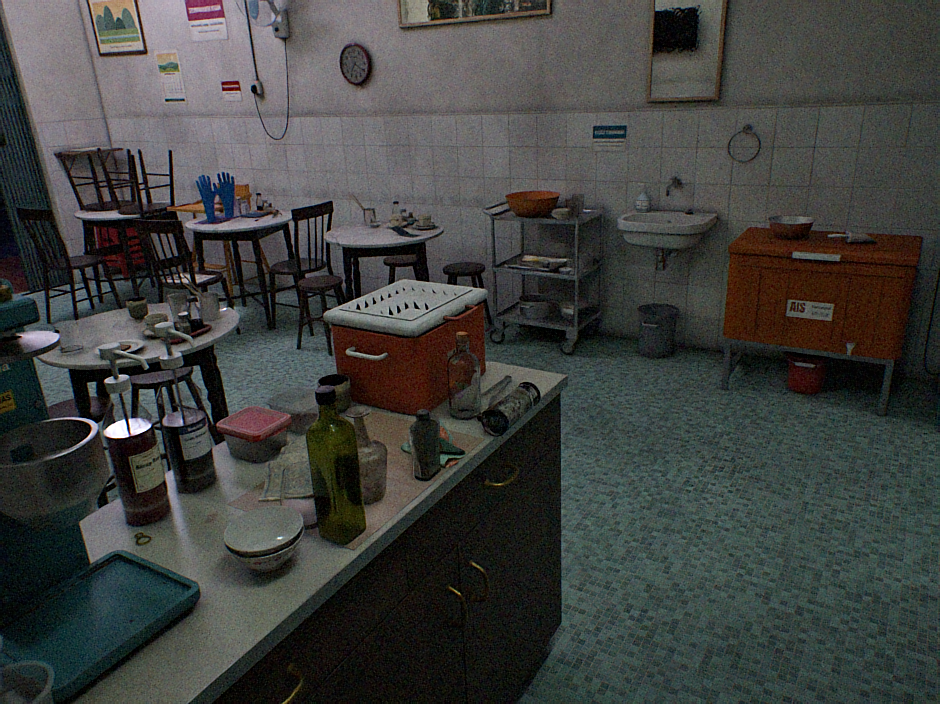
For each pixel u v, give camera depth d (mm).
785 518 2825
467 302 1835
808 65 3736
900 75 3557
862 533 2720
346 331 1769
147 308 3114
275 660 1132
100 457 1018
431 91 4907
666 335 4347
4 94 6123
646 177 4339
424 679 1546
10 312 915
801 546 2662
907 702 2020
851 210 3843
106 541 1330
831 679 2099
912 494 2943
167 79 6182
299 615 1142
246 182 6096
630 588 2487
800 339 3637
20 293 6532
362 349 1761
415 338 1682
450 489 1491
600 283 4658
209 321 3029
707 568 2568
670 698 2057
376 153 5305
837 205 3869
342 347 1795
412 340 1682
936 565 2539
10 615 1104
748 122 3957
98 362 2634
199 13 5749
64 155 6355
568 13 4269
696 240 4017
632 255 4544
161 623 1085
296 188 5827
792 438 3409
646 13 4050
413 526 1416
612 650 2231
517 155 4726
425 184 5172
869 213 3806
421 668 1528
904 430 3435
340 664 1281
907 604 2368
